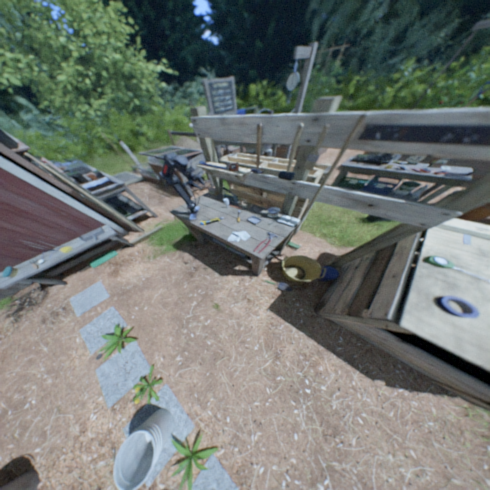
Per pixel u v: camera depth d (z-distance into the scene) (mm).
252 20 5986
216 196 1468
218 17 6494
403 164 1994
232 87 3212
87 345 1326
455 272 674
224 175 1297
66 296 1702
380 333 839
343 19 5486
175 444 882
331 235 1870
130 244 2092
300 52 1616
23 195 1354
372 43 5688
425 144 503
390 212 749
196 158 2542
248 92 8132
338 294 1161
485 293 603
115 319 1463
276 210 1099
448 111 428
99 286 1751
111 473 853
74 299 1662
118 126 5308
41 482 855
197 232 1734
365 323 790
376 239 960
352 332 1208
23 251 1614
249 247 959
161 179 3262
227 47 7599
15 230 1460
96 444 932
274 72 7927
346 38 5338
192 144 4590
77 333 1408
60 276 1891
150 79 5329
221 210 1287
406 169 1889
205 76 7918
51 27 3884
